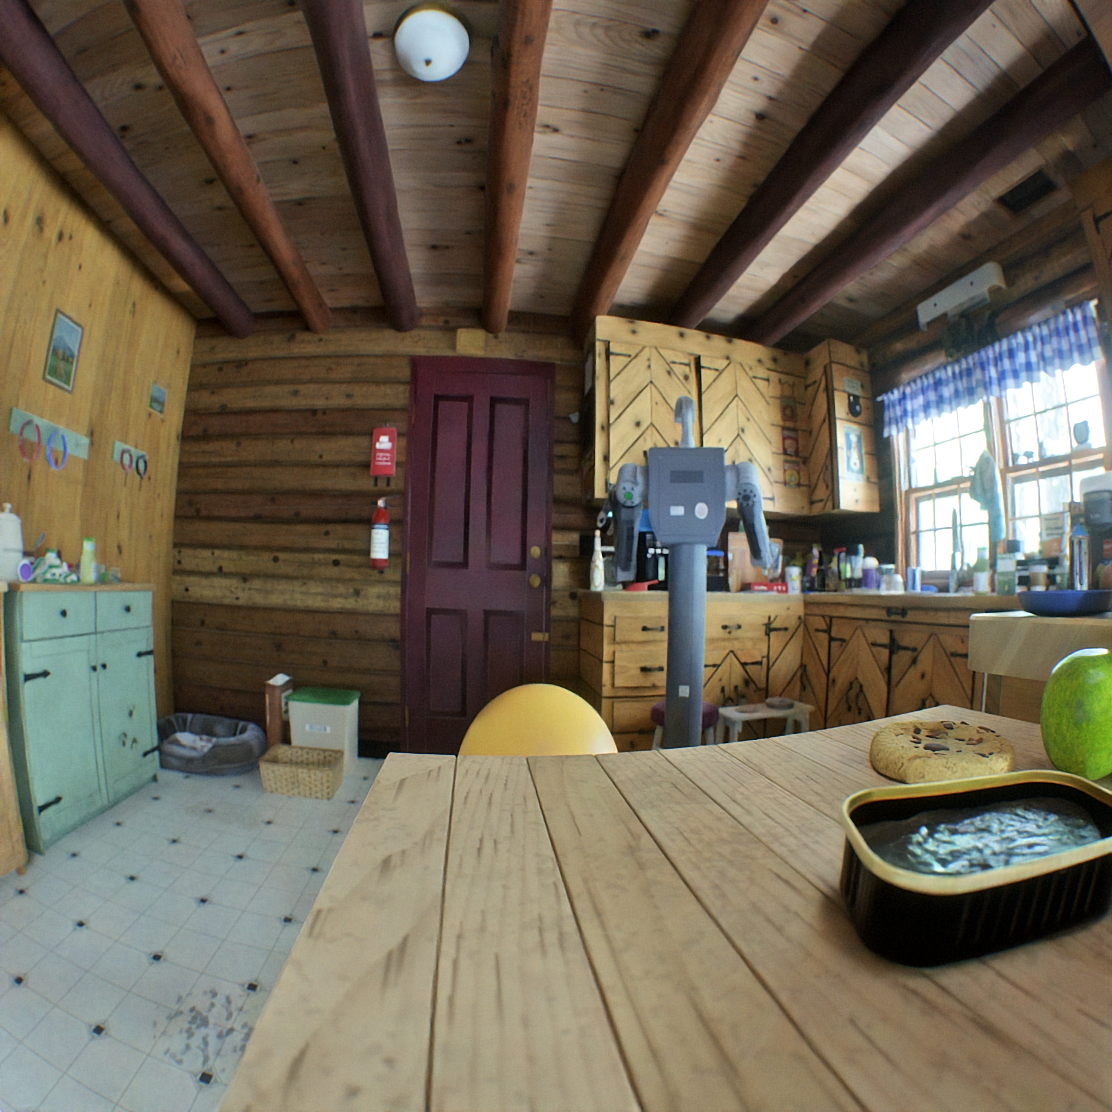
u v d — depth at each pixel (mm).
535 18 1082
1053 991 54
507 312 2990
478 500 3105
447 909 129
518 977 103
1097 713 123
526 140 1612
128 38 835
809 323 2998
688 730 1843
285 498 2927
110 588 1645
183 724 2548
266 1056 65
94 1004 646
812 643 2644
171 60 909
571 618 3200
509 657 3109
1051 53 662
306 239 2271
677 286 2810
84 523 1831
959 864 92
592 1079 73
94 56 813
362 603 2986
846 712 2297
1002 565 1432
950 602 1645
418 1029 83
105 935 887
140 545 2383
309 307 2671
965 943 78
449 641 3056
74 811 1267
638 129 1676
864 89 1128
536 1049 81
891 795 135
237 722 2689
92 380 1794
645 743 2581
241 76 1210
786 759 255
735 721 2398
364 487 3012
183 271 2032
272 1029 72
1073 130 858
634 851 168
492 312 2887
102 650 1583
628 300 3019
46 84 702
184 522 2802
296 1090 60
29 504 1397
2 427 1175
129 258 1928
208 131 1258
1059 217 1244
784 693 2718
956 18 706
